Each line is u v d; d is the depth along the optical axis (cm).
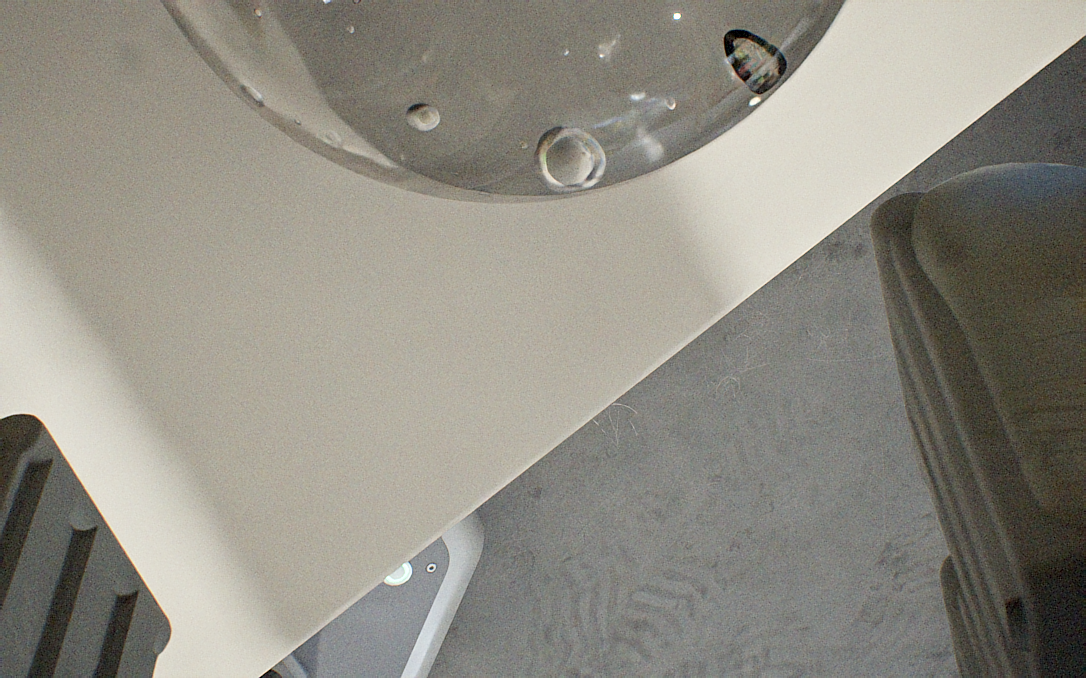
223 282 22.6
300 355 23.6
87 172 21.1
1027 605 6.6
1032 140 143.9
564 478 144.4
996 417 7.2
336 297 23.3
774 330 144.4
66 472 9.5
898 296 8.3
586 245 24.3
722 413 147.0
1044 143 144.6
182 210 21.8
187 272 22.3
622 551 151.0
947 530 8.6
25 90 20.4
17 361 22.1
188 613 25.1
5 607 8.5
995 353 7.4
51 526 9.2
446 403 24.8
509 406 25.3
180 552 24.5
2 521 8.8
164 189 21.6
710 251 25.2
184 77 21.0
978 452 7.1
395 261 23.3
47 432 9.4
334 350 23.7
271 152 21.9
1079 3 25.3
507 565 147.1
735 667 163.9
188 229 22.0
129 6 20.3
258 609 25.5
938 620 171.0
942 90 25.2
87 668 9.2
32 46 20.1
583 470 144.7
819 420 151.5
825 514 157.7
